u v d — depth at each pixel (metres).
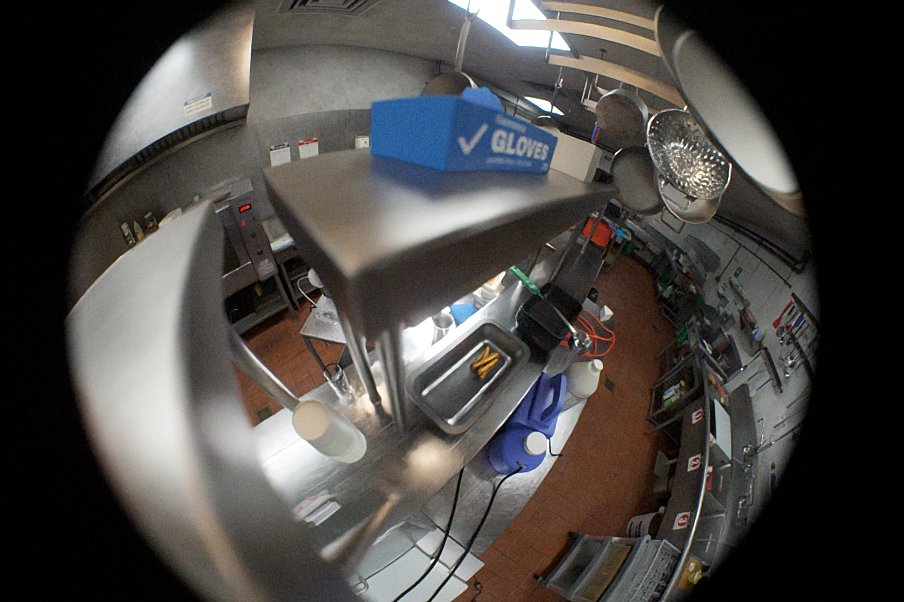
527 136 0.194
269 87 0.902
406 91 1.858
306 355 1.810
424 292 0.099
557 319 0.686
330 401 0.759
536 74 1.482
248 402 1.366
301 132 1.477
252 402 1.378
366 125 1.909
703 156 0.196
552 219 0.178
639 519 0.823
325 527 0.264
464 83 0.344
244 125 0.995
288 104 1.167
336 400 0.767
